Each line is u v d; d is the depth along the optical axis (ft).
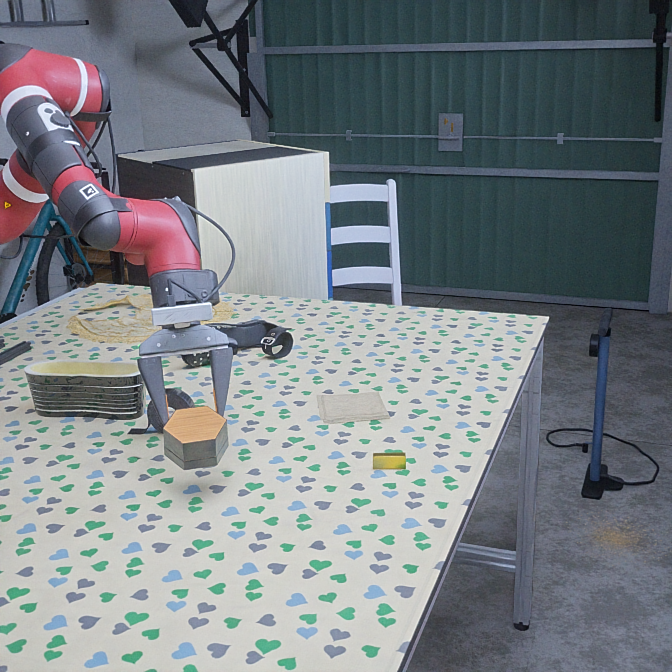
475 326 7.274
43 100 4.908
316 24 17.513
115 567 4.177
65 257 15.510
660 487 10.684
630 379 13.849
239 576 4.080
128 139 19.157
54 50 16.712
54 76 5.264
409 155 17.685
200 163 8.687
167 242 4.740
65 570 4.166
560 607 8.580
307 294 9.422
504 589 8.875
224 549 4.293
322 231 9.347
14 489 4.916
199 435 4.536
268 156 9.005
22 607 3.908
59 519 4.601
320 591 3.955
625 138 16.137
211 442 4.521
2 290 15.990
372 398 5.912
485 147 17.118
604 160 16.417
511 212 17.315
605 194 16.587
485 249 17.726
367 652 3.564
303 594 3.937
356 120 17.845
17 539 4.432
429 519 4.496
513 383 6.124
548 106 16.489
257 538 4.376
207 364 6.639
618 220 16.663
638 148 16.168
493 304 17.654
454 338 7.017
